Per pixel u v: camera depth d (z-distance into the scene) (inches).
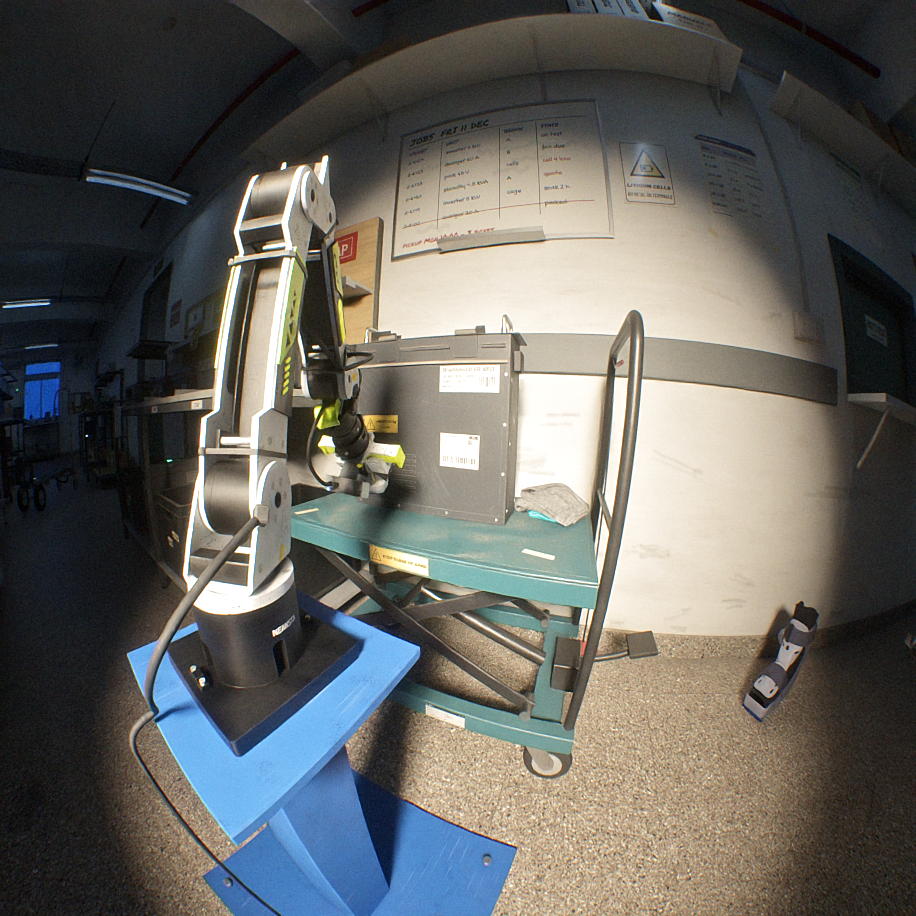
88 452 124.13
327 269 13.36
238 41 32.05
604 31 23.24
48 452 132.78
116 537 56.59
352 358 18.70
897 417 16.74
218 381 8.78
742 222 28.45
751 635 33.04
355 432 20.85
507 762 25.82
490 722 23.46
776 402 30.13
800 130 17.16
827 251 22.00
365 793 21.15
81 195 37.32
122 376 119.87
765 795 12.51
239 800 4.32
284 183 8.68
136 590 40.30
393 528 27.69
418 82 38.45
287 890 10.11
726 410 33.24
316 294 15.14
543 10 31.37
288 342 9.80
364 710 8.18
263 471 8.55
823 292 24.04
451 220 43.40
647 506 38.36
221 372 8.81
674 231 32.85
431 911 11.39
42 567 26.52
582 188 36.16
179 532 37.76
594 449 40.31
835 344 24.31
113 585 38.23
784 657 23.29
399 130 45.08
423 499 31.85
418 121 43.63
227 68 39.83
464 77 37.57
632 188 33.90
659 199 32.77
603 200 35.42
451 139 41.69
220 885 7.18
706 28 13.66
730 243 29.91
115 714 16.10
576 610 36.47
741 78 20.18
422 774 24.30
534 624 38.84
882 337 19.53
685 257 32.86
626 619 40.49
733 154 26.46
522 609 38.33
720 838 11.44
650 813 17.54
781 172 23.03
